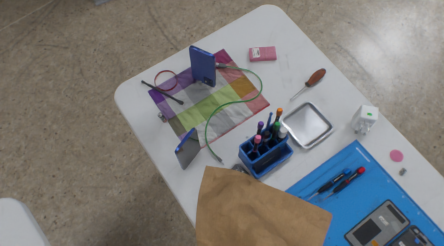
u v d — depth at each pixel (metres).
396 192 0.990
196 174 1.015
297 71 1.143
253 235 0.868
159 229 1.561
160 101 1.103
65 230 1.564
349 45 1.920
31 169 1.670
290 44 1.182
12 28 1.977
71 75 1.861
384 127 1.067
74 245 1.540
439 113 1.764
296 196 0.987
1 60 1.898
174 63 1.158
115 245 1.538
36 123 1.759
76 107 1.790
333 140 1.052
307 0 2.039
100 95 1.816
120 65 1.883
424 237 0.939
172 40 1.942
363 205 0.977
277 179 1.008
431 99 1.793
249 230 0.876
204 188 0.993
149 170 1.663
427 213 0.971
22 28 1.977
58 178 1.652
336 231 0.951
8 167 1.674
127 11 2.019
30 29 1.974
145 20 1.994
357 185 0.998
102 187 1.634
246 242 0.865
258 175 0.981
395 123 1.745
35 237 0.954
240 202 0.935
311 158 1.031
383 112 1.768
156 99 1.106
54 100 1.806
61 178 1.652
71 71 1.871
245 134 1.061
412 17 1.986
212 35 1.199
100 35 1.957
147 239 1.546
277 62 1.156
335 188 0.984
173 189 1.000
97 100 1.805
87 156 1.692
